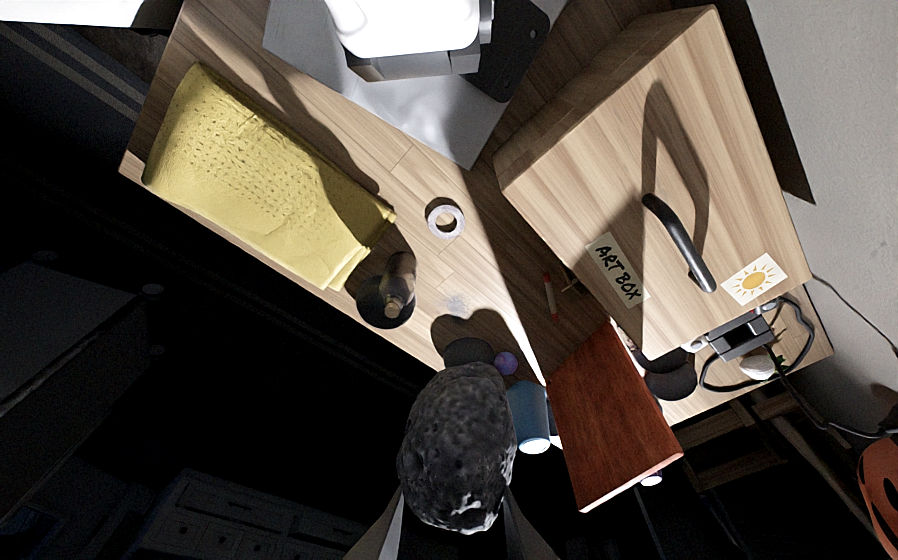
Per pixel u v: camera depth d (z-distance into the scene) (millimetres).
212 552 2115
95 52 929
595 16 292
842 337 489
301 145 337
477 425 208
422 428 212
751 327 468
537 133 293
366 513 2750
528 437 510
